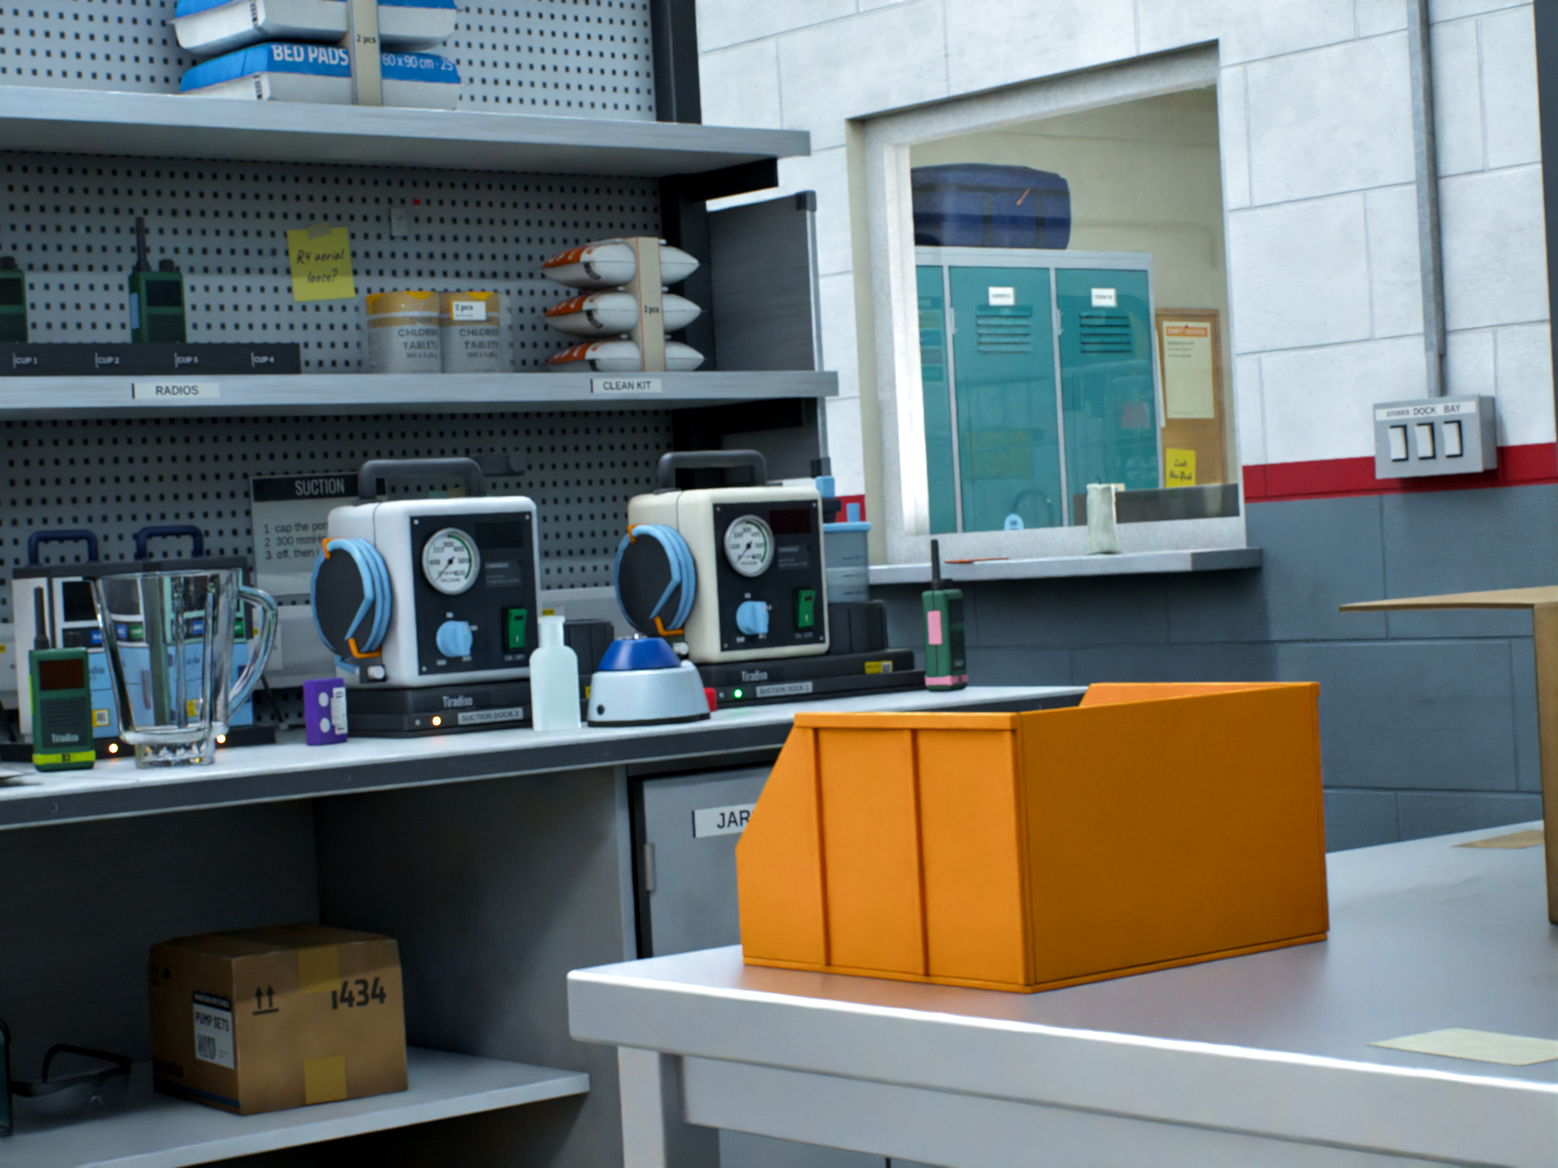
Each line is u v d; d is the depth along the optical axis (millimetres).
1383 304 4744
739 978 1516
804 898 1527
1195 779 1480
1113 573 4982
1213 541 5091
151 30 3881
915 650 5587
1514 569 4582
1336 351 4818
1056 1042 1312
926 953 1460
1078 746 1431
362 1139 3882
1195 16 5005
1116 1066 1286
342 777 3164
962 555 5547
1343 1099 1194
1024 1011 1360
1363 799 4820
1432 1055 1192
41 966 3696
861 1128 1452
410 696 3527
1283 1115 1217
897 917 1475
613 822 3451
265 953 3364
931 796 1453
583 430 4280
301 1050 3383
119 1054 3510
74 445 3801
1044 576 5101
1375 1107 1182
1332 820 4869
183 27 3846
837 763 1503
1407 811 4756
